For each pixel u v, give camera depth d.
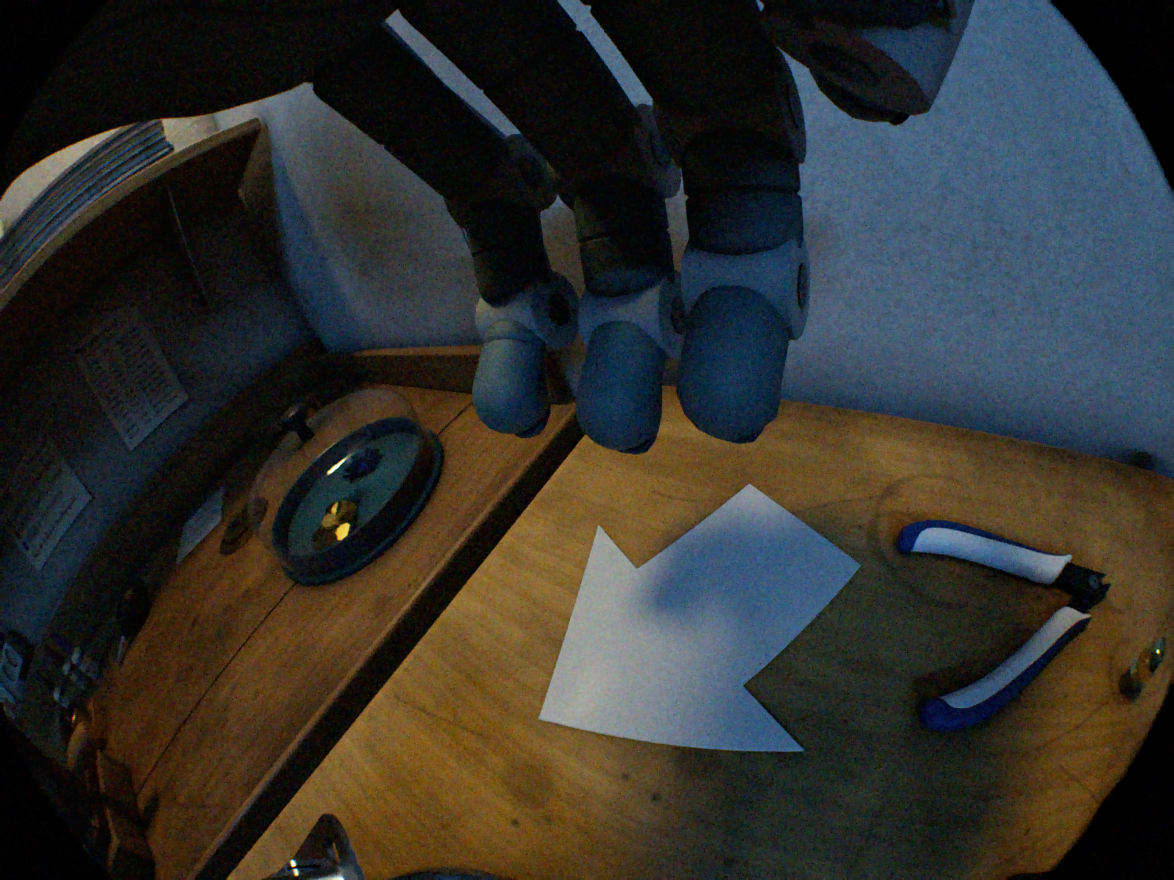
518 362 0.105
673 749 0.103
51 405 0.225
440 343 0.410
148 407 0.390
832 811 0.067
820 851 0.058
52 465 0.231
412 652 0.160
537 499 0.219
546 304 0.108
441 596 0.225
